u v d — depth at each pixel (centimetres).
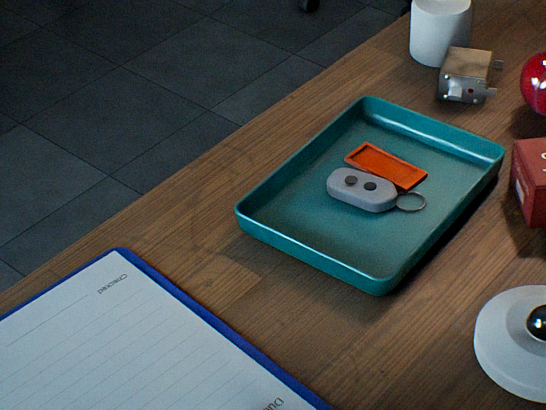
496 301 74.2
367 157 89.4
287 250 80.0
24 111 255.7
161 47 277.9
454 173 87.7
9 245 217.2
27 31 286.1
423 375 71.1
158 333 74.1
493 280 78.1
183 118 251.9
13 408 69.1
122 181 233.2
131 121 251.4
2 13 294.2
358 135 92.3
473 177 87.2
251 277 79.0
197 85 263.1
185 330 74.3
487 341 71.2
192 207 85.6
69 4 297.5
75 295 77.3
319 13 290.3
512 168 85.8
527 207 82.1
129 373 71.2
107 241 82.5
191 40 280.4
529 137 92.1
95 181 233.4
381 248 80.6
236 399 69.3
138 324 74.8
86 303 76.6
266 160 90.3
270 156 90.8
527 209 82.2
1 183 233.6
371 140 91.6
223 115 252.5
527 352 69.5
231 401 69.1
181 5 295.6
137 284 78.1
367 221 83.1
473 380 70.6
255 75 266.2
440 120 94.5
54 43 280.7
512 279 78.2
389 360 72.2
